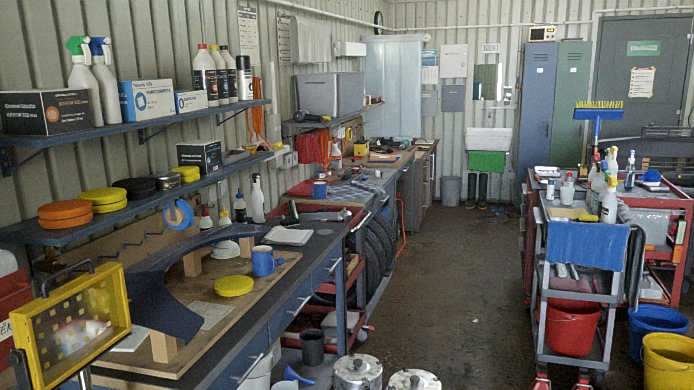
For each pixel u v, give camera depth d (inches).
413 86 237.16
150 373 51.07
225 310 62.71
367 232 134.75
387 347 121.02
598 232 92.13
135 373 51.83
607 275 105.89
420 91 233.82
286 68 125.02
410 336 125.55
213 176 77.13
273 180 120.70
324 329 111.03
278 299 67.82
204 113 73.91
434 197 246.07
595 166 111.51
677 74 205.88
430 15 226.89
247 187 108.31
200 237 74.68
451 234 197.96
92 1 65.22
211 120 93.78
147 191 64.82
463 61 222.96
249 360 62.36
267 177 117.47
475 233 198.43
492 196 239.19
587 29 210.82
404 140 184.34
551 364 112.68
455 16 224.40
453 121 236.10
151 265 64.27
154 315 52.17
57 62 60.59
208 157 77.92
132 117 61.68
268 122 114.62
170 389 49.66
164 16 79.12
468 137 219.84
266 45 113.50
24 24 56.69
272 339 68.66
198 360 53.84
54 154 60.87
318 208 119.59
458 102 228.26
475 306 139.91
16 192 56.82
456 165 240.35
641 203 116.96
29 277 58.42
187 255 72.31
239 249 81.49
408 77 236.44
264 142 111.18
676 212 114.99
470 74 228.33
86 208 54.79
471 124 233.70
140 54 74.50
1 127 54.22
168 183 69.27
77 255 64.04
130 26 72.06
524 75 204.73
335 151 155.13
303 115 118.21
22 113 50.43
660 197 121.43
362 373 62.79
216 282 68.54
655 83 208.87
